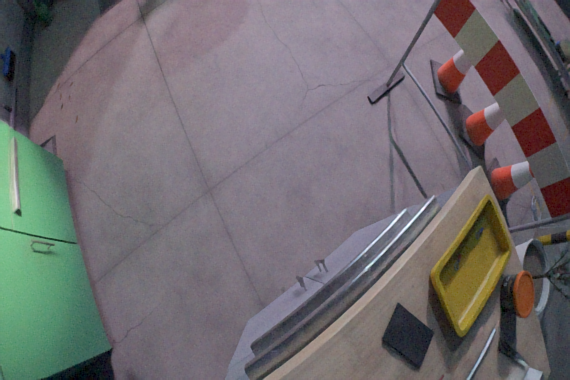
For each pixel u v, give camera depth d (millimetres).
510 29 1769
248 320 1032
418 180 1294
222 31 1494
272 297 1143
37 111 1360
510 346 292
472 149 1353
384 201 1261
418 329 302
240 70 1419
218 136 1318
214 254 1180
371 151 1323
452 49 1565
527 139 684
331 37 1503
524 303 269
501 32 1724
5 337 429
